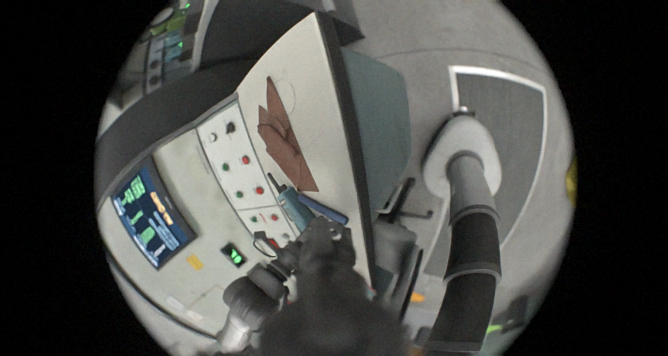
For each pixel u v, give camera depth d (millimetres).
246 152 382
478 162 397
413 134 776
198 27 122
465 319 81
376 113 318
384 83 348
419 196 946
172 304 174
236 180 429
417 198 964
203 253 376
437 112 623
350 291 56
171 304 170
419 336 2008
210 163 399
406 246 626
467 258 166
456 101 520
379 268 1220
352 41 641
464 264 160
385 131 373
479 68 336
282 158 292
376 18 483
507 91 276
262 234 202
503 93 302
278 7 224
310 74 158
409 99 684
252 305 110
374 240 760
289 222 509
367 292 75
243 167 405
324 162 228
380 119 339
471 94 444
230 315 105
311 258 113
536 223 285
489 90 358
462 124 398
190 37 173
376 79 306
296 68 164
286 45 149
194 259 339
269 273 149
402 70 614
